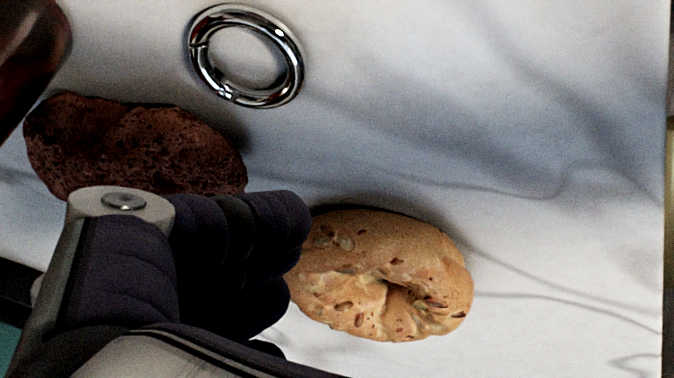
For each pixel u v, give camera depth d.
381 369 0.367
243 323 0.122
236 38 0.172
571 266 0.235
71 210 0.071
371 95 0.179
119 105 0.201
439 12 0.152
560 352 0.299
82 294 0.052
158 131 0.182
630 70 0.156
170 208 0.079
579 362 0.304
